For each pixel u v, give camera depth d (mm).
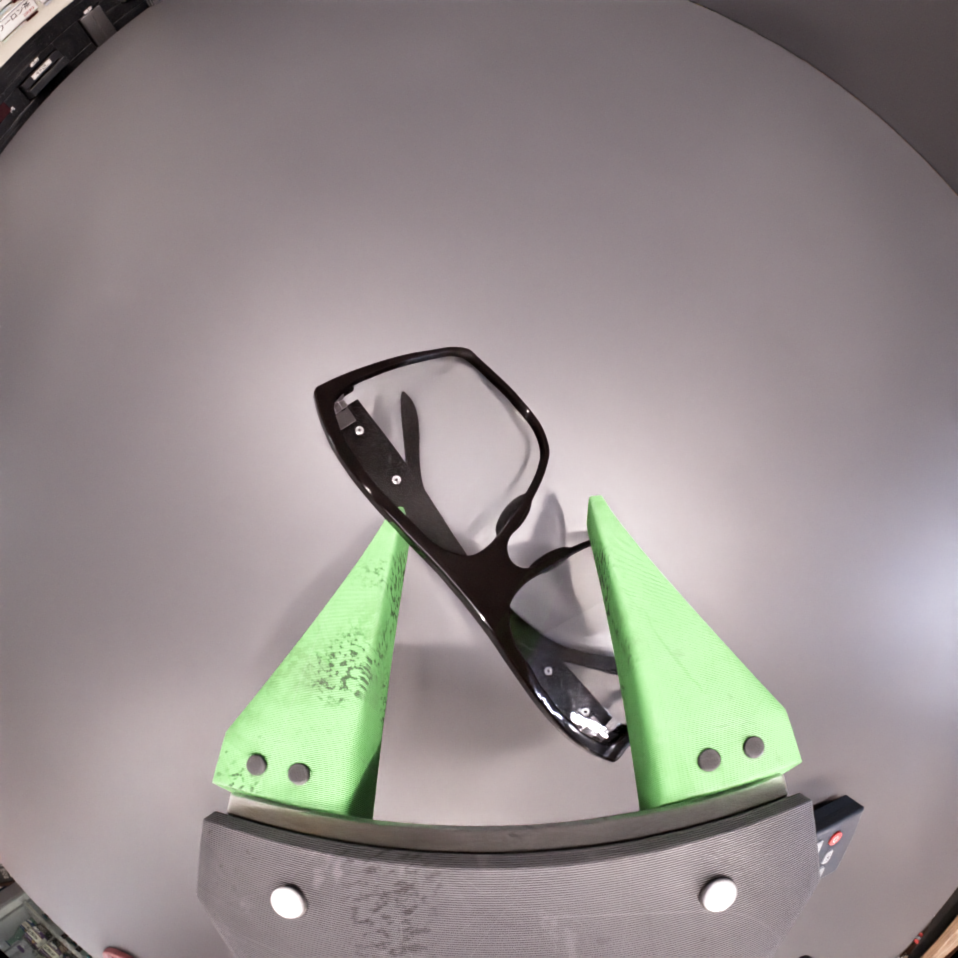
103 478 151
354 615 91
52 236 174
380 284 159
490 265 159
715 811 51
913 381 154
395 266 160
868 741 130
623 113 173
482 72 178
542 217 162
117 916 108
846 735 132
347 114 174
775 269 160
